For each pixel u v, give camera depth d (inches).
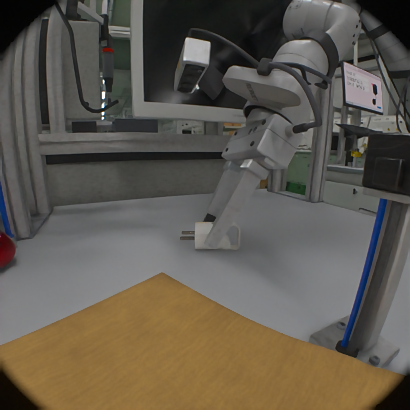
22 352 4.86
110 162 26.36
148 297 7.43
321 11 9.44
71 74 23.07
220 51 15.63
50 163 23.26
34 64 13.85
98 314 6.53
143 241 12.31
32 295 7.38
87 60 23.33
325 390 4.02
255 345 5.48
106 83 35.29
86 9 26.75
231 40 15.72
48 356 4.90
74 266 9.52
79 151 16.69
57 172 24.21
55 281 8.33
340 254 10.83
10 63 9.67
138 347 5.44
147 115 14.84
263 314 6.89
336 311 6.88
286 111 9.56
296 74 7.02
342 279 8.67
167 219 16.13
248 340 5.66
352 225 15.07
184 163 30.19
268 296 7.76
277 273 9.22
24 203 12.22
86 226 14.53
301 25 10.33
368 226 14.86
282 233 13.62
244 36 16.03
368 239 12.62
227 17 15.11
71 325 6.01
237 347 5.46
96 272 9.13
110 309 6.78
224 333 5.94
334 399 3.80
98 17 29.69
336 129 179.19
